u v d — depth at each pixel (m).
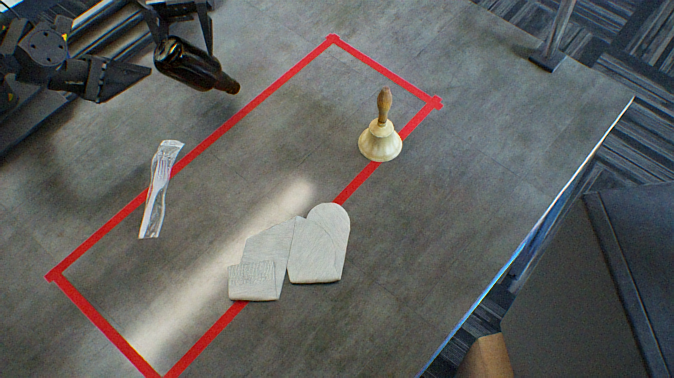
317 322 1.011
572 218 0.660
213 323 1.011
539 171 1.156
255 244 1.078
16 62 0.933
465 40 1.327
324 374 0.968
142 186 1.145
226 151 1.183
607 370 0.617
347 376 0.966
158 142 1.195
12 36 0.928
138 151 1.185
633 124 2.325
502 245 1.079
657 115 2.348
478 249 1.076
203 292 1.039
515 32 1.339
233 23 1.357
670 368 0.541
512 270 1.969
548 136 1.197
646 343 0.552
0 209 1.122
